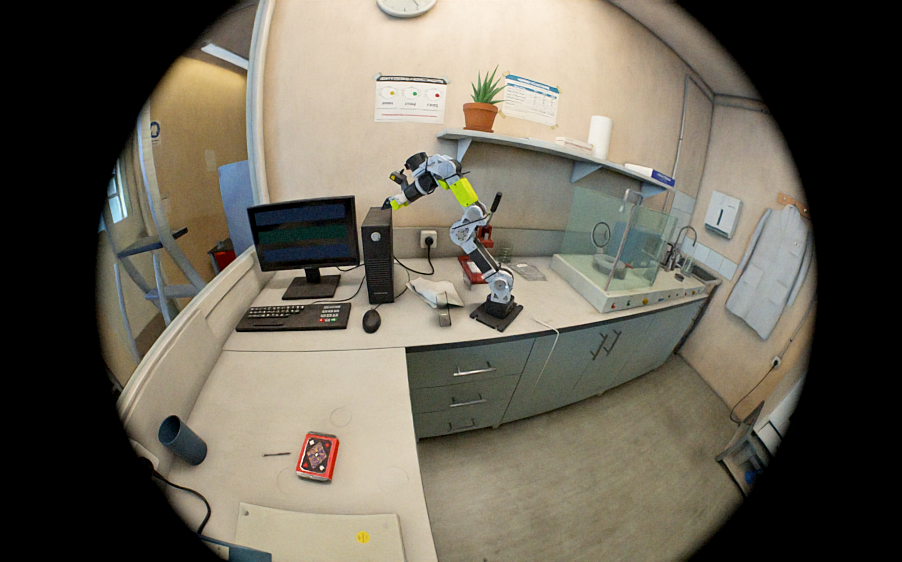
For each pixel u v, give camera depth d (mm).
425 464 995
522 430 1191
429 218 1107
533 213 1210
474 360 794
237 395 416
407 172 972
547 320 813
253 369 497
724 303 1257
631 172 932
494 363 830
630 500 739
